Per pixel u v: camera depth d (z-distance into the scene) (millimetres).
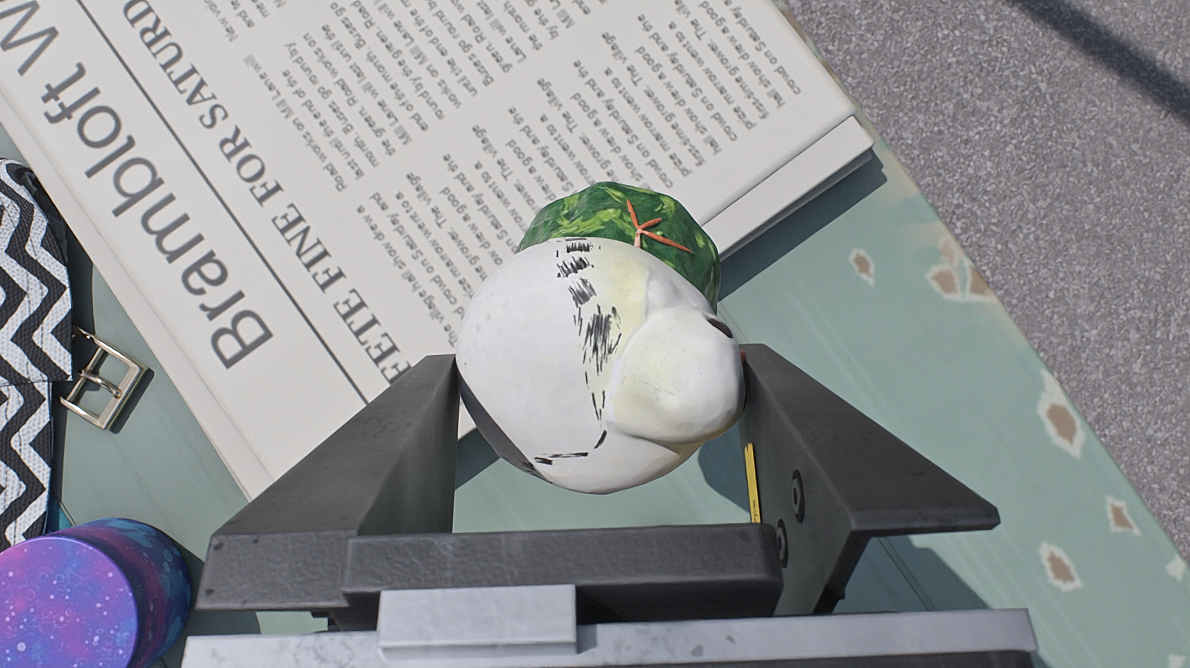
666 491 399
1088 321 1172
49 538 343
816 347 404
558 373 196
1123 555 398
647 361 188
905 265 408
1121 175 1188
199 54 387
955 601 396
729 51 389
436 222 382
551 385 197
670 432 191
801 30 416
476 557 115
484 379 203
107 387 396
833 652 112
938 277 407
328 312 378
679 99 387
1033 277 1176
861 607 395
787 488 161
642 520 398
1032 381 404
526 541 116
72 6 388
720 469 400
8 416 395
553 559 115
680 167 385
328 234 381
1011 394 403
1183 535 1151
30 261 397
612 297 193
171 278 379
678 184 384
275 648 114
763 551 115
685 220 259
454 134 385
